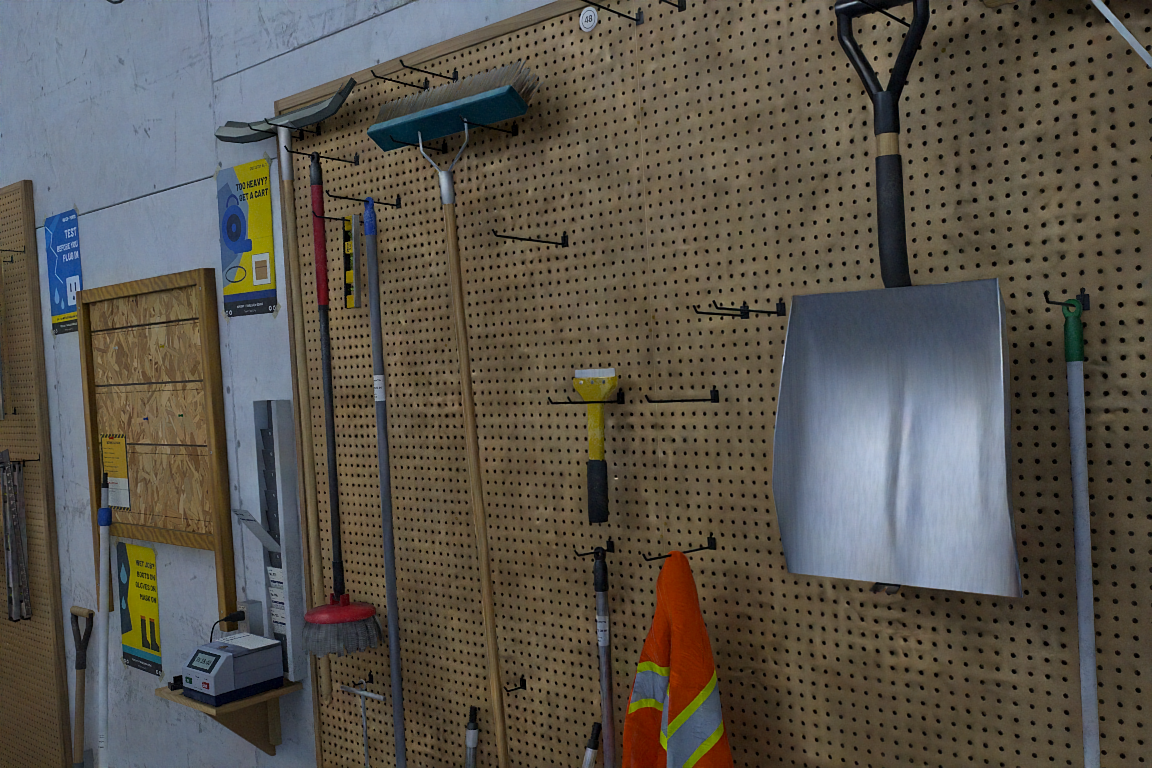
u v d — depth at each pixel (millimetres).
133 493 3662
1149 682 1570
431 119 2345
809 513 1757
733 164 1990
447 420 2558
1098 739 1570
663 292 2113
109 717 3918
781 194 1927
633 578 2206
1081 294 1597
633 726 1980
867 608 1861
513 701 2463
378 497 2755
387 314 2685
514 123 2352
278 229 3026
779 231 1934
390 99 2630
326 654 2565
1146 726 1576
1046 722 1671
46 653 4196
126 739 3837
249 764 3293
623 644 2234
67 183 3897
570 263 2271
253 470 3096
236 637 3087
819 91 1866
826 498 1746
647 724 2010
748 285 1983
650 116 2110
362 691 2789
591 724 2306
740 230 1988
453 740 2610
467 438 2384
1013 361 1673
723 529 2051
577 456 2289
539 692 2405
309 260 2891
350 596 2855
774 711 1999
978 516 1582
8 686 4474
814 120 1875
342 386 2826
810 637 1939
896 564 1652
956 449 1621
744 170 1975
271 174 3034
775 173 1933
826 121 1860
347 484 2841
